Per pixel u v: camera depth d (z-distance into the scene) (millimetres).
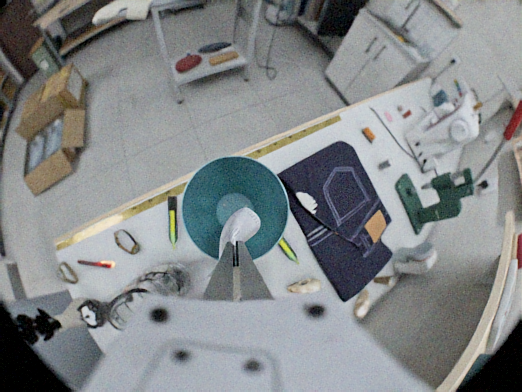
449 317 130
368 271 343
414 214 456
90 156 1005
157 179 1077
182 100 1331
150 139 1165
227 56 1238
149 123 1207
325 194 412
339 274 352
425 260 285
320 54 1901
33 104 649
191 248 340
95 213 877
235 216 204
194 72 1177
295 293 339
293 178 402
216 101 1380
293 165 432
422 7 712
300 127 503
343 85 1497
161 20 1749
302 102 1533
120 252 295
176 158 1156
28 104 628
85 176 942
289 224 399
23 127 556
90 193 913
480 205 304
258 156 447
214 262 339
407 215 464
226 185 380
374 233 387
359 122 560
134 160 1085
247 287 77
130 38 1546
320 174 411
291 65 1706
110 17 472
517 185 161
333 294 347
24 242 472
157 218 348
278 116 1428
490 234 189
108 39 1505
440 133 430
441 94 691
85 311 122
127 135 1137
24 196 630
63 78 809
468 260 208
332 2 1007
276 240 278
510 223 91
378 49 1010
